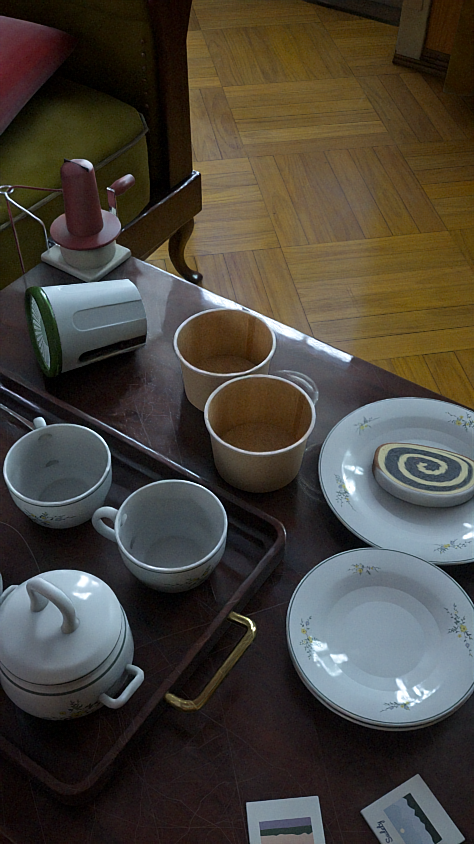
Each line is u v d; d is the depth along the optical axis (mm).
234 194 2001
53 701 562
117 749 573
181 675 614
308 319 1694
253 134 2194
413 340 1654
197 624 662
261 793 581
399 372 1592
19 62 1287
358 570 677
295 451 728
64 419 803
